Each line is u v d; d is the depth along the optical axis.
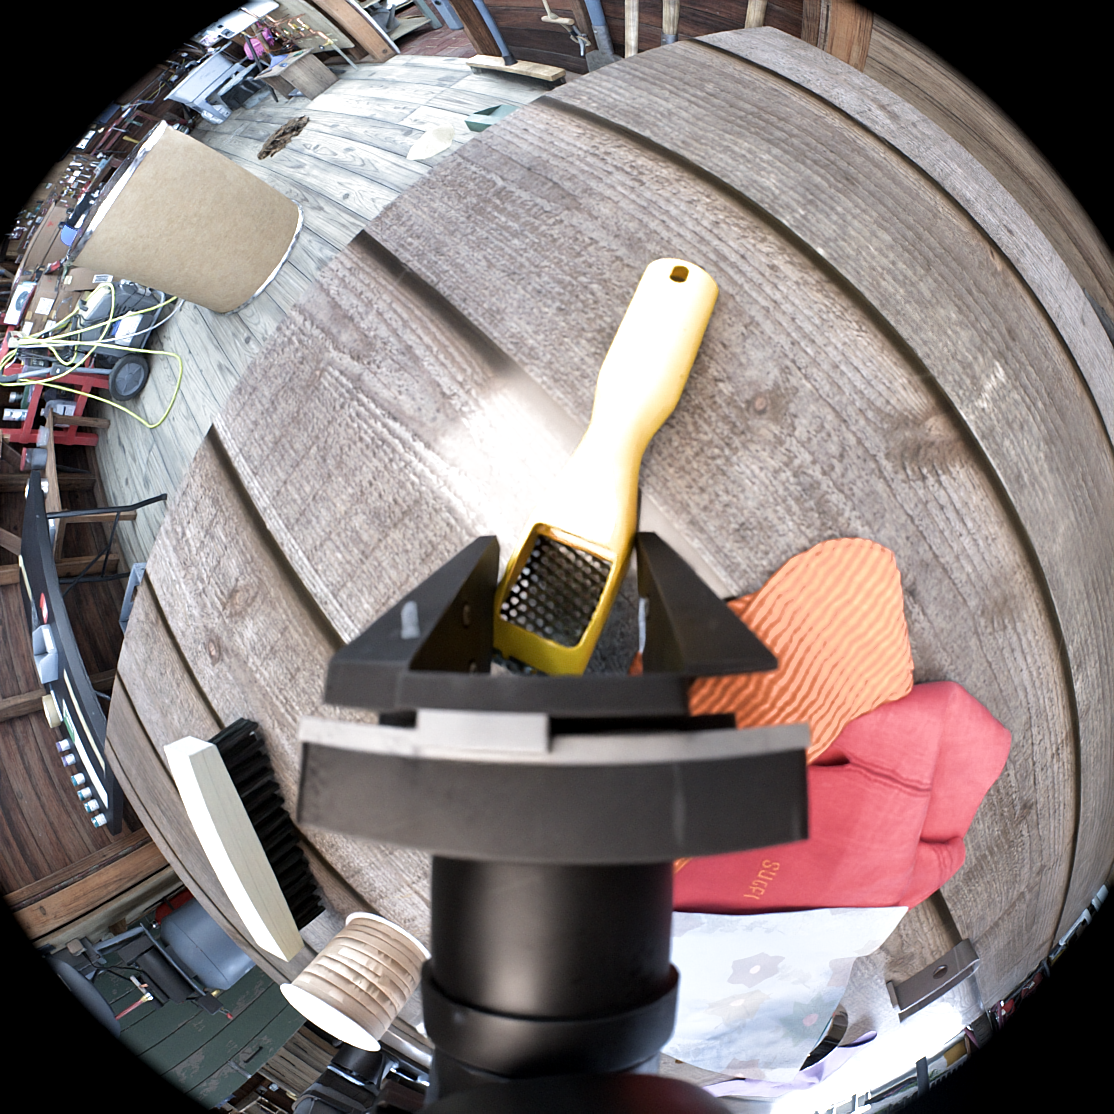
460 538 0.209
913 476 0.161
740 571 0.183
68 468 1.436
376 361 0.212
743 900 0.185
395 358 0.210
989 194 0.107
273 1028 0.941
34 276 0.619
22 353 0.666
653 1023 0.057
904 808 0.142
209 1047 0.527
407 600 0.119
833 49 0.233
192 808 0.186
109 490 1.624
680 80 0.157
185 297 1.080
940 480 0.157
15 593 0.868
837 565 0.166
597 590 0.197
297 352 0.224
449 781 0.076
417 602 0.117
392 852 0.236
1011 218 0.104
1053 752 0.136
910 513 0.163
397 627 0.103
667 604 0.109
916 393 0.156
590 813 0.072
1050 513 0.136
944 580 0.160
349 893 0.251
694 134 0.163
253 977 1.156
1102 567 0.120
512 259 0.193
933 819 0.161
